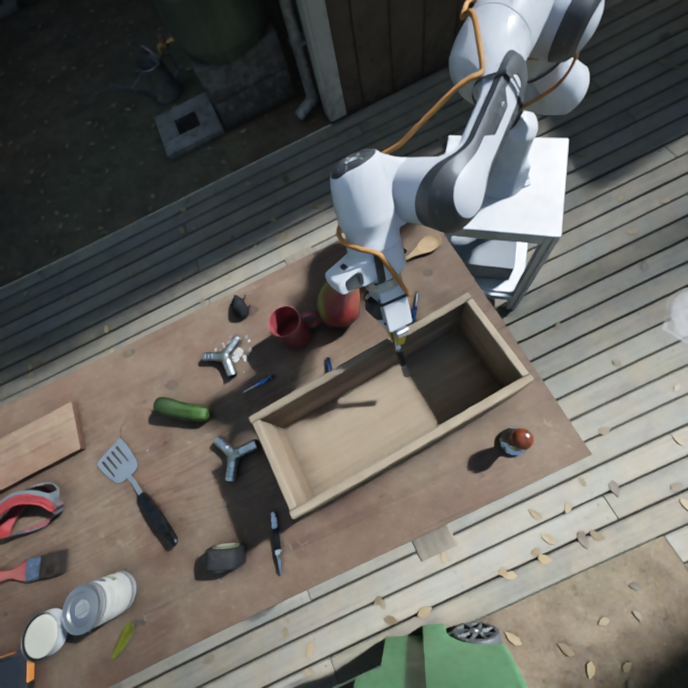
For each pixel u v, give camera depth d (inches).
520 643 50.86
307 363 36.75
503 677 38.70
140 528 34.35
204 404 37.24
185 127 96.30
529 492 56.50
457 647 45.82
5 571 34.77
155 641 31.10
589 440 57.53
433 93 85.57
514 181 45.27
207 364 38.63
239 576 31.57
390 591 55.47
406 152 81.44
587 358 62.44
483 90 19.50
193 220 85.79
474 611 52.92
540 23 20.95
